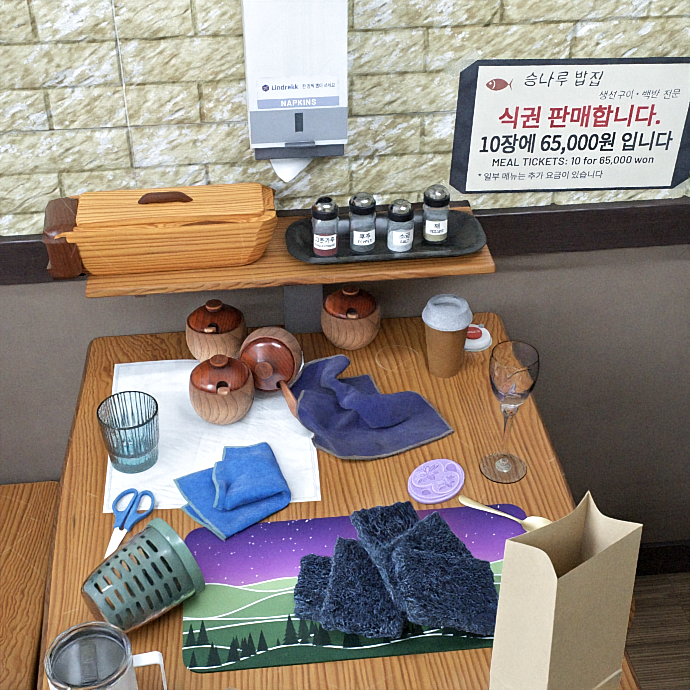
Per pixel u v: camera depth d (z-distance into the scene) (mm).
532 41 1645
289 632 1312
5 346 1853
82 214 1556
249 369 1624
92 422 1638
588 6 1623
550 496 1506
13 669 1652
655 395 2078
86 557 1416
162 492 1513
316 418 1587
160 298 1832
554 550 1122
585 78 1685
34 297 1804
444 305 1678
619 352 2008
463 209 1759
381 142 1713
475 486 1522
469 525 1456
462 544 1385
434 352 1696
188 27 1576
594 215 1809
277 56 1494
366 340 1763
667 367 2041
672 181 1808
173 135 1668
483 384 1711
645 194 1820
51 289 1799
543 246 1833
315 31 1480
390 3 1587
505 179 1771
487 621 1292
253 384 1620
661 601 2298
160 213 1558
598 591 1080
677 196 1829
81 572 1395
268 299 1857
